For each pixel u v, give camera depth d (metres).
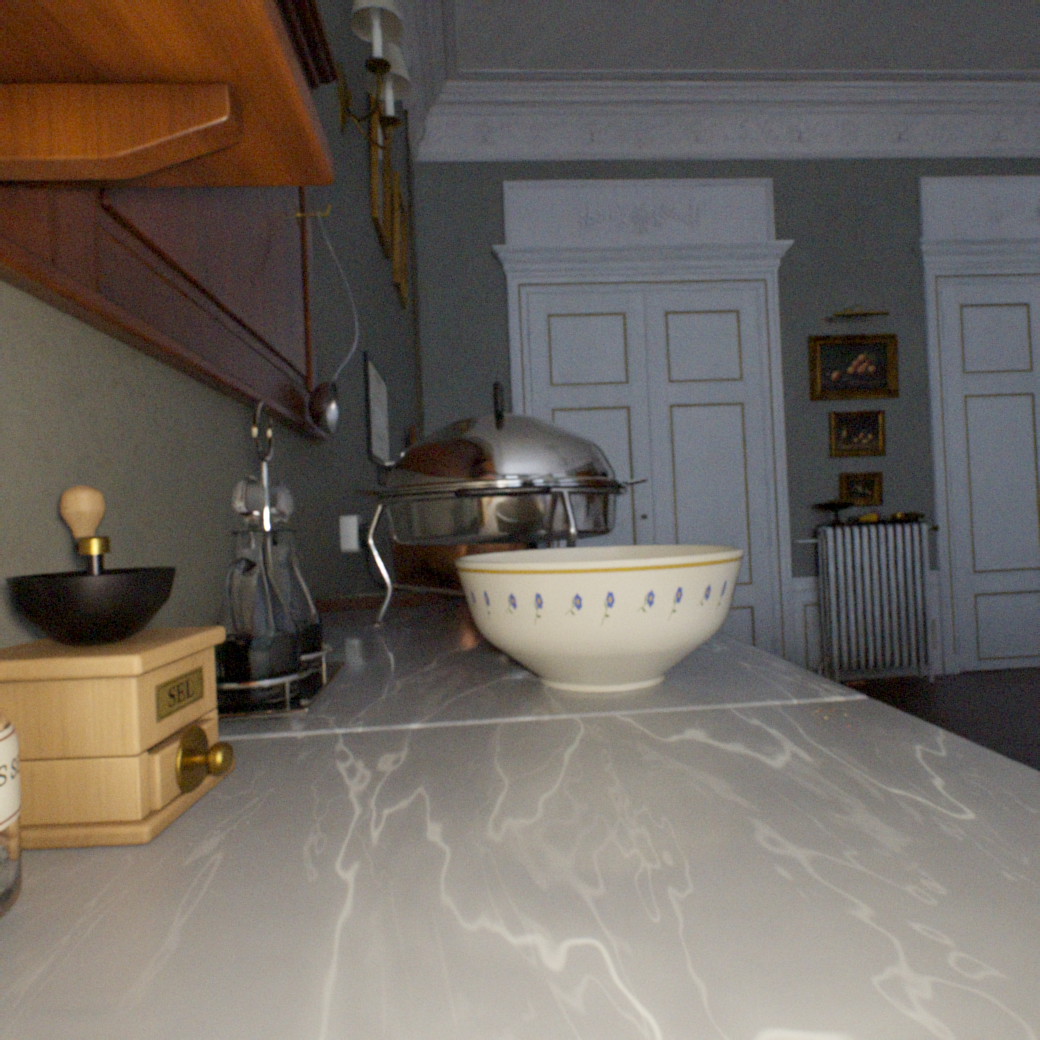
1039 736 3.225
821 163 4.492
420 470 0.873
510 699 0.551
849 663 4.283
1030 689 4.031
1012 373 4.562
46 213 0.463
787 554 4.406
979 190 4.550
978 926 0.230
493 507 0.837
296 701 0.530
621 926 0.238
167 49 0.316
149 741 0.334
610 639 0.509
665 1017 0.194
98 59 0.320
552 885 0.267
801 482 4.454
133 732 0.324
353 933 0.241
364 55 2.240
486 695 0.567
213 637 0.395
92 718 0.324
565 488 0.841
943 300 4.539
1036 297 4.584
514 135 4.300
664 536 4.388
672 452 4.396
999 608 4.540
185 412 0.715
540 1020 0.195
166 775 0.340
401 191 2.977
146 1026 0.200
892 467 4.498
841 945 0.223
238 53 0.320
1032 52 4.105
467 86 4.122
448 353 4.307
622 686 0.562
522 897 0.260
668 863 0.280
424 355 4.296
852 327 4.492
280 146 0.399
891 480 4.496
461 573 0.576
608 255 4.315
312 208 1.363
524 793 0.359
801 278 4.472
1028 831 0.294
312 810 0.349
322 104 1.509
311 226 1.270
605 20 3.685
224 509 0.814
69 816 0.323
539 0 3.523
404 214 3.157
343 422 1.593
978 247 4.486
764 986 0.205
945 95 4.369
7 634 0.431
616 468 4.375
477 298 4.324
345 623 1.043
